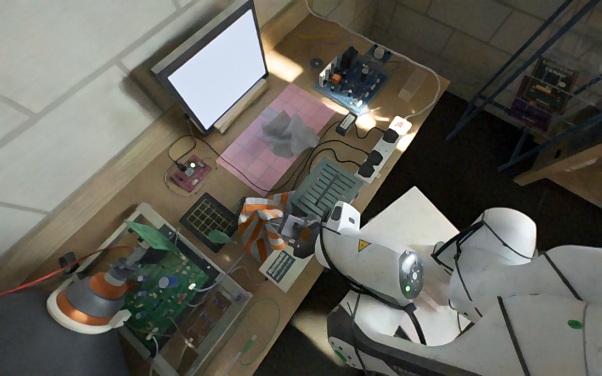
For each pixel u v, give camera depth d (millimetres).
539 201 1642
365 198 821
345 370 1310
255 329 685
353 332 348
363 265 367
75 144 648
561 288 354
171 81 651
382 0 1731
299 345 1351
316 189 701
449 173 1715
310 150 881
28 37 470
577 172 1471
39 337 412
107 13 547
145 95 730
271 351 1341
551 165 1428
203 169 852
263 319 694
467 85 1832
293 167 861
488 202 1640
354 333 348
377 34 1961
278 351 1341
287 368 1314
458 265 500
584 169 1478
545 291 371
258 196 823
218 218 794
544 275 373
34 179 616
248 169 857
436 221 863
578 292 337
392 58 1041
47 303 446
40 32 479
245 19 735
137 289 681
